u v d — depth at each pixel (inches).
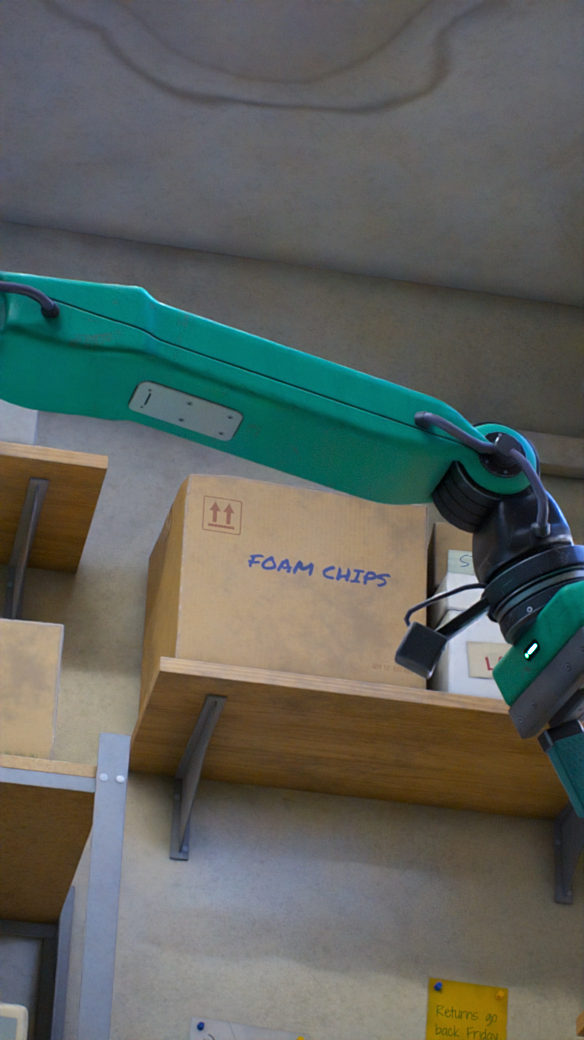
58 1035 138.48
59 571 151.16
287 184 157.86
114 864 124.46
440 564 145.66
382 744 142.86
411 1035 142.61
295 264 164.32
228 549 141.55
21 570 146.48
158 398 65.65
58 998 139.40
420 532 144.84
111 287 65.14
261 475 156.85
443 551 146.04
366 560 143.24
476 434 66.45
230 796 146.95
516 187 157.50
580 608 63.88
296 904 144.77
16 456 141.34
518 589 65.41
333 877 145.93
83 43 148.08
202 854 145.03
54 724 129.43
